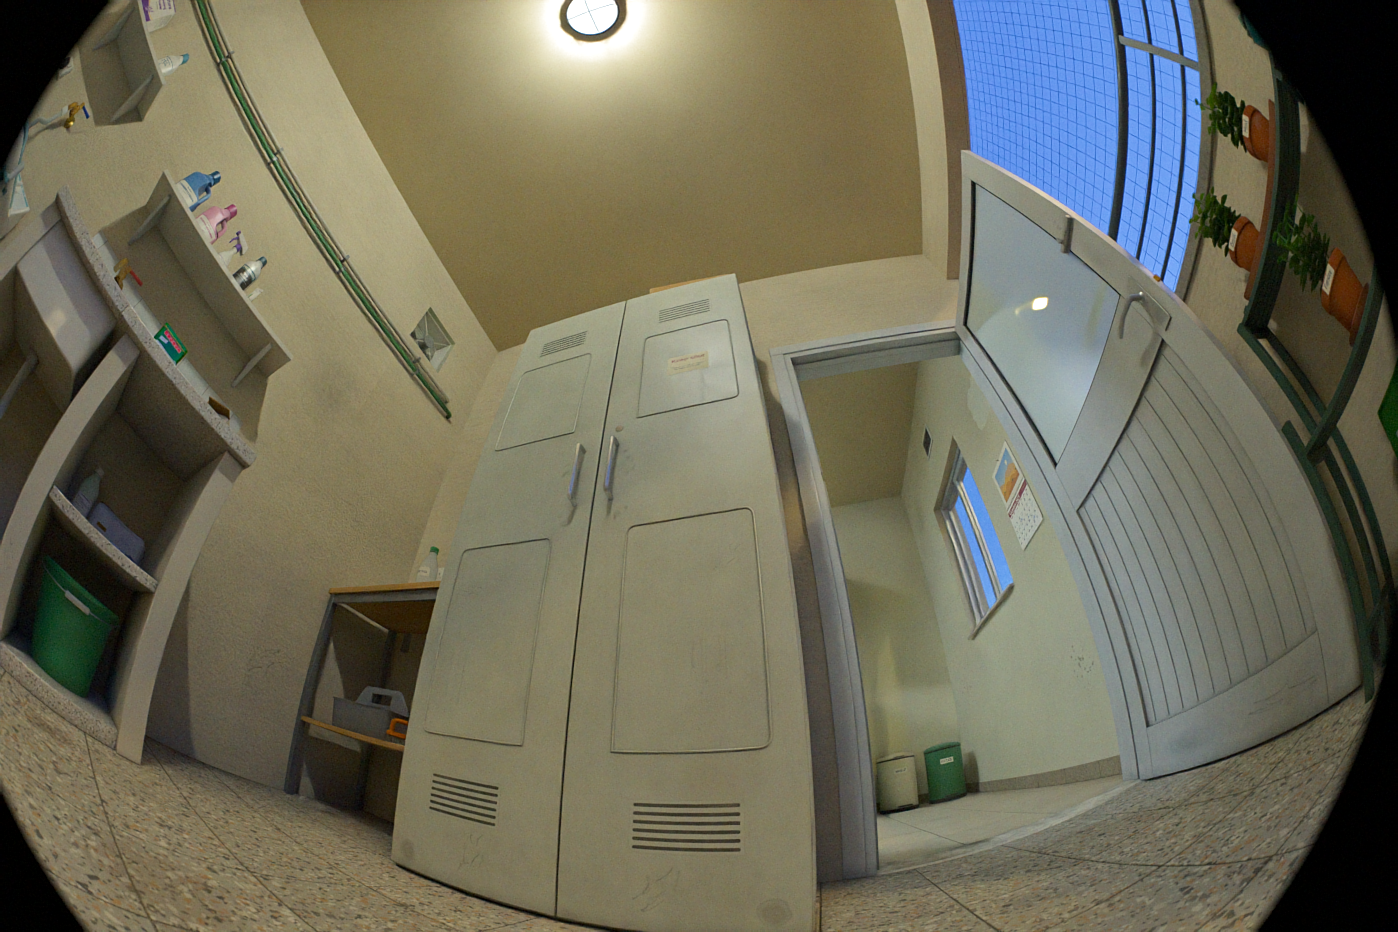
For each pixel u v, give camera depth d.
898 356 2.038
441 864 0.646
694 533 0.993
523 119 1.836
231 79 0.722
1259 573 0.325
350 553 1.640
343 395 1.707
